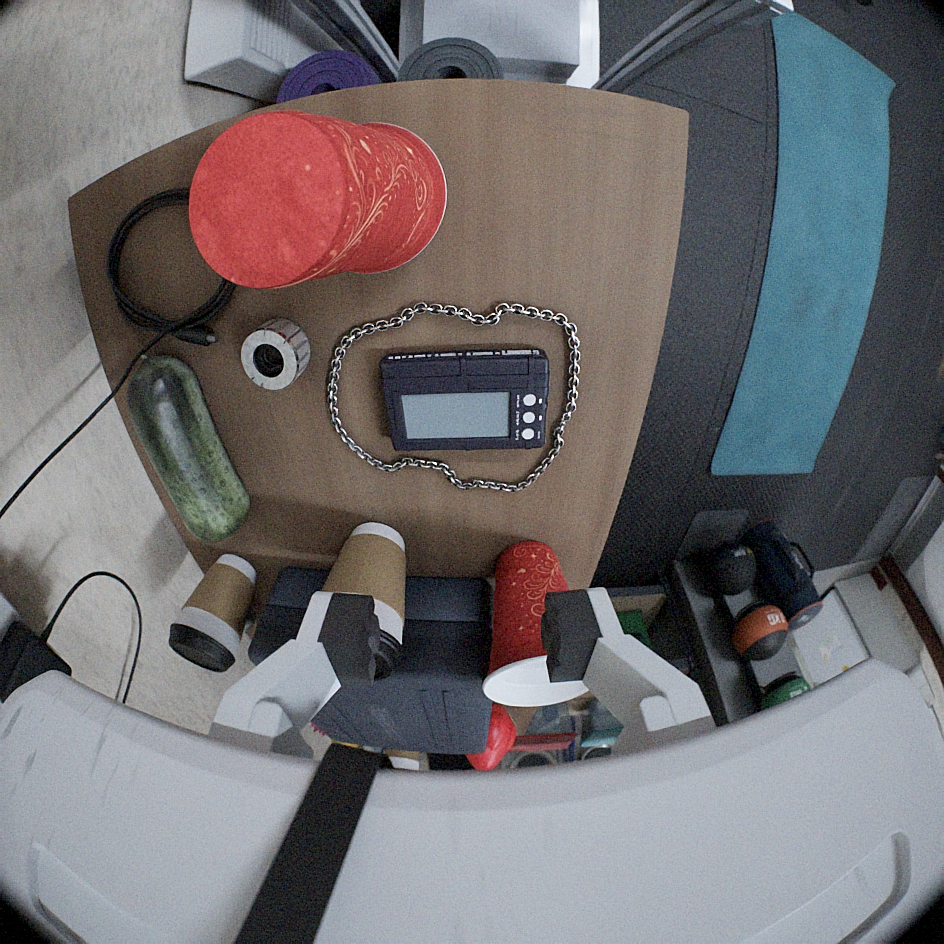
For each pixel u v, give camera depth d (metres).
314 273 0.095
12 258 0.120
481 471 0.263
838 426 1.181
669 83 0.623
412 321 0.206
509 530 0.295
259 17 0.198
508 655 0.217
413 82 0.132
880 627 1.481
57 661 0.129
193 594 0.279
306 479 0.272
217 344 0.212
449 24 0.439
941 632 1.060
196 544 0.328
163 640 0.315
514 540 0.302
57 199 0.144
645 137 0.142
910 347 0.922
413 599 0.307
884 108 0.405
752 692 1.026
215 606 0.275
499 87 0.133
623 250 0.179
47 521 0.185
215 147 0.067
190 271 0.183
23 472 0.162
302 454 0.259
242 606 0.301
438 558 0.317
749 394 1.127
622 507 1.437
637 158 0.149
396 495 0.278
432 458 0.258
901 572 1.590
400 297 0.198
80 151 0.145
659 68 0.319
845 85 0.430
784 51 0.446
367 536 0.274
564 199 0.166
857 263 0.797
